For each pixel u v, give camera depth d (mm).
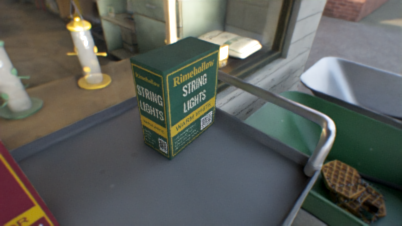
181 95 385
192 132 468
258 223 351
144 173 416
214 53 418
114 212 354
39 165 419
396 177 1024
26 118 903
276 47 1477
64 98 1025
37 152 443
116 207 361
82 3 3122
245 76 1262
